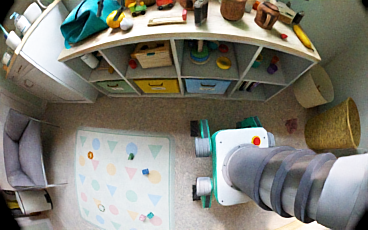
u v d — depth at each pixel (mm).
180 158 816
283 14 337
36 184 341
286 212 122
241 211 664
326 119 547
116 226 624
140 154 824
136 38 368
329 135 494
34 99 803
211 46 626
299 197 93
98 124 913
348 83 429
